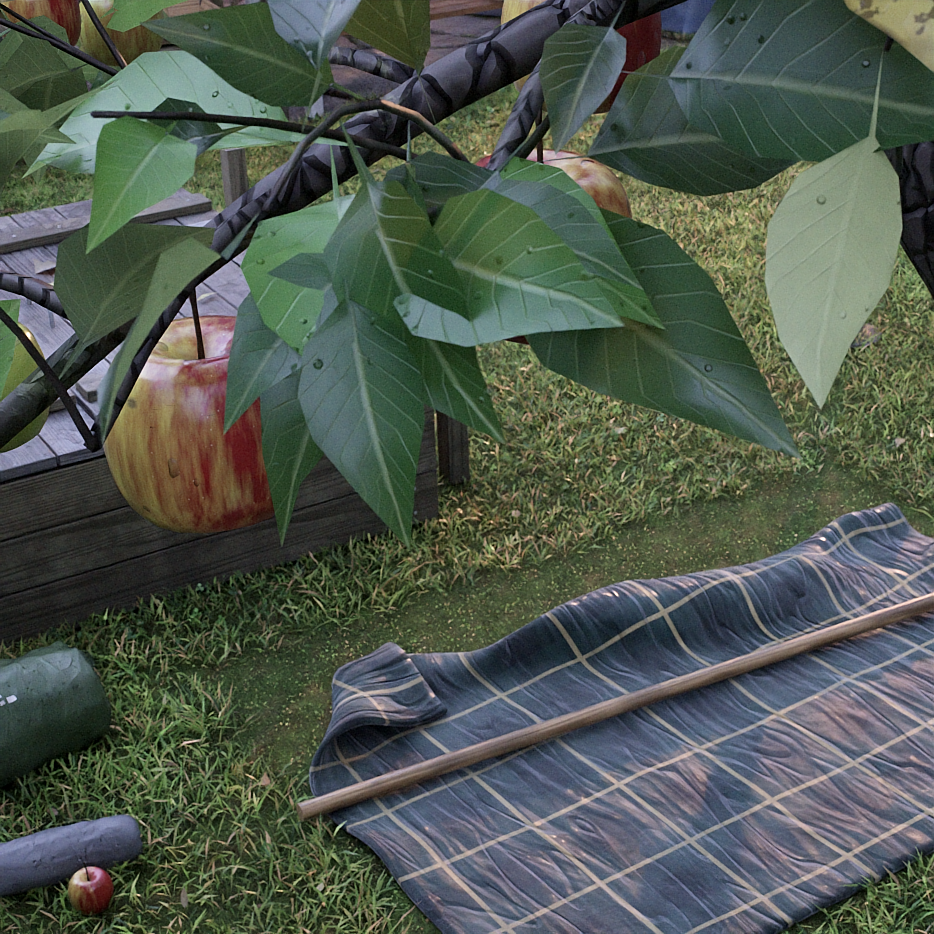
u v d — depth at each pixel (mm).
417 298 396
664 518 3353
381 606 3112
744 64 429
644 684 2858
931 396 3777
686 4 6487
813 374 426
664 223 4777
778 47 424
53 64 827
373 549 3256
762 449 3589
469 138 5496
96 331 535
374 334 398
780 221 421
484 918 2383
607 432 3670
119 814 2629
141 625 3079
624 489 3464
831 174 415
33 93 903
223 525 637
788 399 3790
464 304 385
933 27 389
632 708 2775
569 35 412
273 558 3231
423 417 394
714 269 4424
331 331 402
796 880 2427
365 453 399
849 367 3849
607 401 3815
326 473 3219
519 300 382
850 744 2699
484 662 2860
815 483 3456
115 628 3025
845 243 420
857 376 3835
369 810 2594
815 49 422
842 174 415
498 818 2574
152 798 2622
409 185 466
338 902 2424
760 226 4729
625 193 605
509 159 480
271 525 3202
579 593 3131
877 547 3184
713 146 520
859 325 430
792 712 2777
